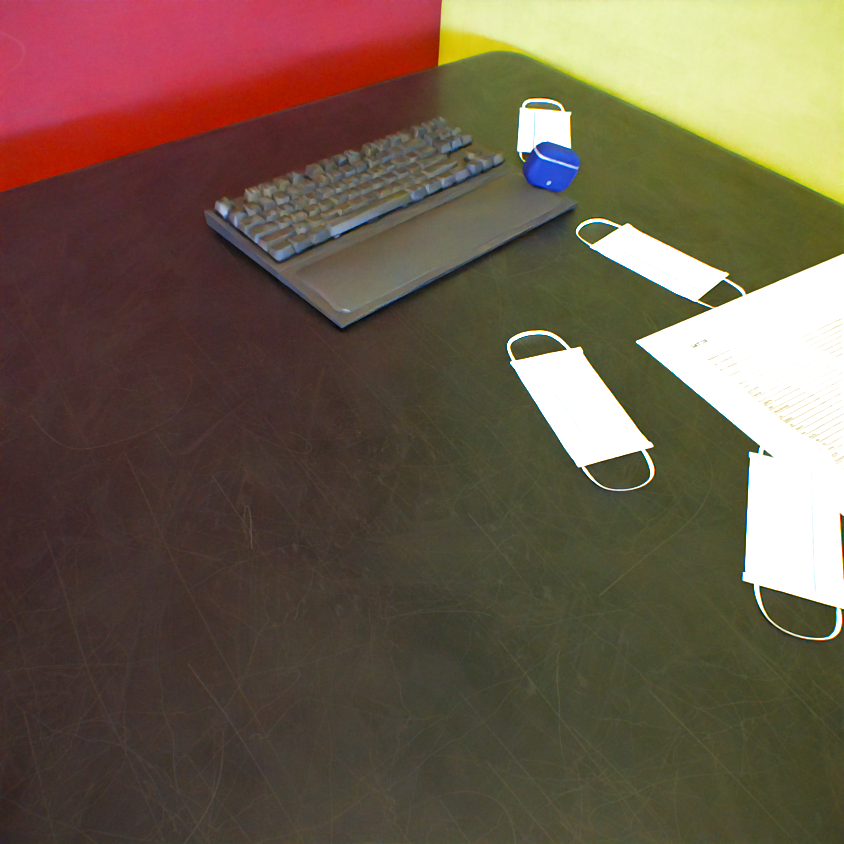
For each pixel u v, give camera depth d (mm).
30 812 427
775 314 775
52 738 456
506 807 439
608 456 629
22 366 681
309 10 1241
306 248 798
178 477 600
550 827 433
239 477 602
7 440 619
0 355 690
